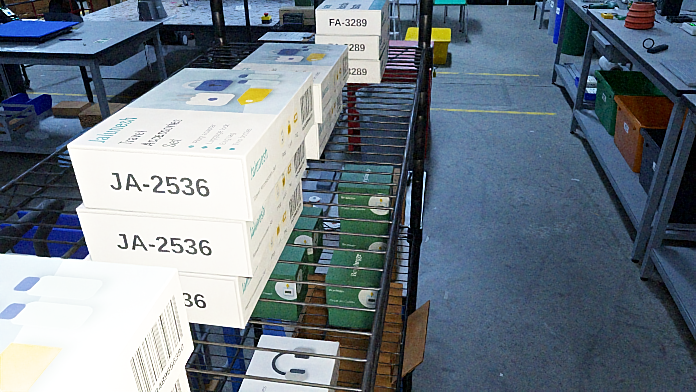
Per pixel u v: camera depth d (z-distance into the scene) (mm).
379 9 824
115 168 340
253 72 468
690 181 2582
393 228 502
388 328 1391
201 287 375
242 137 344
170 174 335
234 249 356
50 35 3583
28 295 212
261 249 383
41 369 178
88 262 230
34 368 179
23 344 188
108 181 346
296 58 676
